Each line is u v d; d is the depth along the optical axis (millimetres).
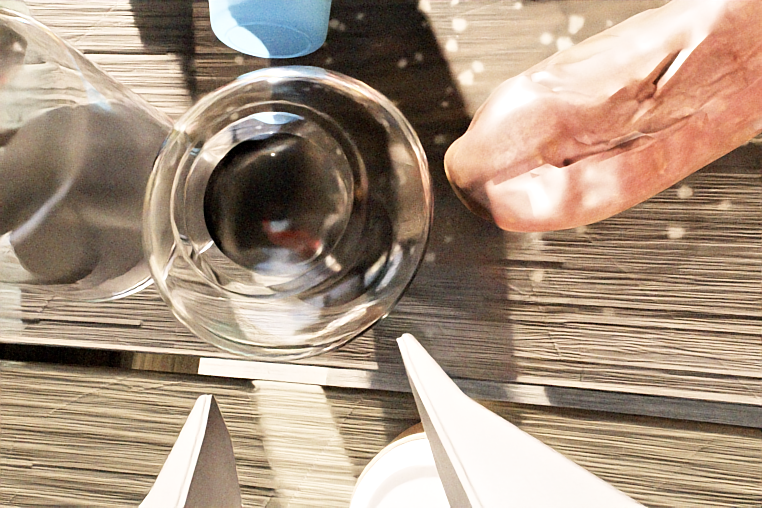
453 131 329
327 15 325
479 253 317
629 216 307
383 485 202
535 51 328
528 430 300
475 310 313
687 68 256
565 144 257
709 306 295
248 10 303
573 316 304
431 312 317
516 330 308
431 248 322
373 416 314
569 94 260
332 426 317
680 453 288
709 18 257
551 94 261
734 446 284
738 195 300
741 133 270
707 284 296
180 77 363
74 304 353
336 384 733
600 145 256
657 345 296
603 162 258
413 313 318
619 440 293
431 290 319
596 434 295
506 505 95
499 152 263
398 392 317
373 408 315
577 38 325
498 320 310
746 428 287
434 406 120
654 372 294
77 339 349
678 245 301
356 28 348
